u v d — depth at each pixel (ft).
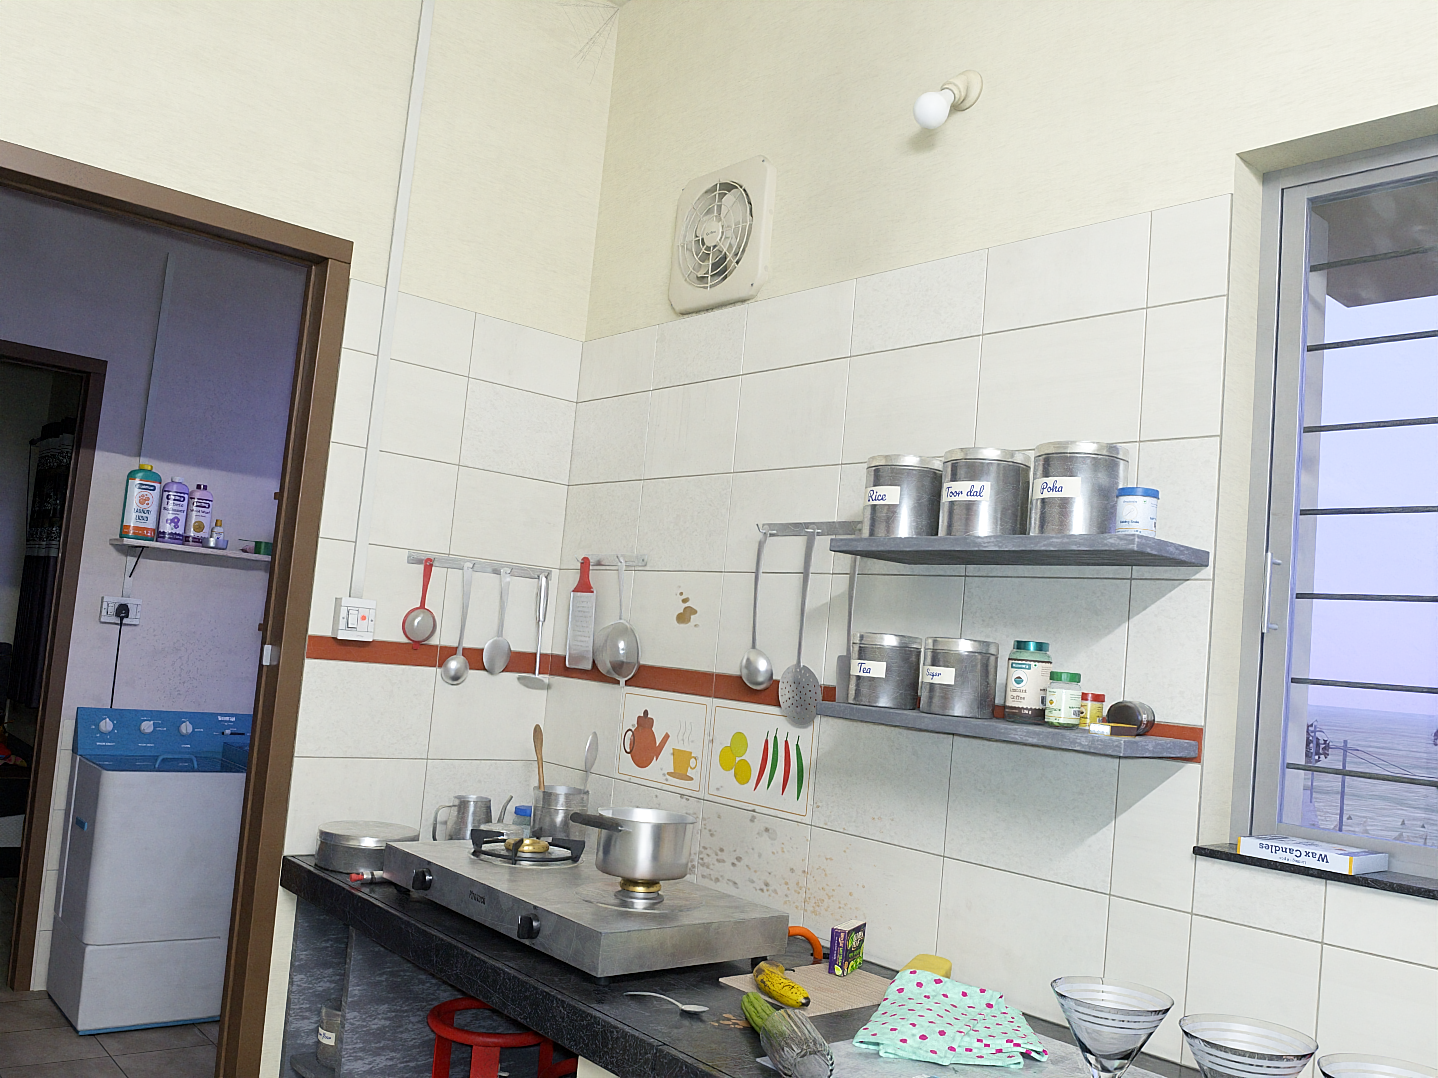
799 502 7.498
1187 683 5.437
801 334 7.672
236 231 7.838
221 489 14.249
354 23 8.372
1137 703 5.383
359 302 8.375
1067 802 5.824
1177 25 5.904
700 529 8.196
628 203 9.397
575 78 9.575
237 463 14.373
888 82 7.393
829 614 7.186
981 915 6.114
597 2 9.715
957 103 6.830
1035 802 5.960
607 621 8.875
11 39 6.971
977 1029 5.279
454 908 6.662
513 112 9.206
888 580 6.869
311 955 8.059
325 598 8.208
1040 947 5.833
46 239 13.011
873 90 7.485
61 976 12.207
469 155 8.961
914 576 6.730
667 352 8.724
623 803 8.464
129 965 11.883
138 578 13.635
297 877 7.789
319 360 8.202
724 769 7.713
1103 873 5.631
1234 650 5.542
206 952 12.377
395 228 8.502
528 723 9.241
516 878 6.670
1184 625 5.483
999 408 6.427
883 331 7.137
